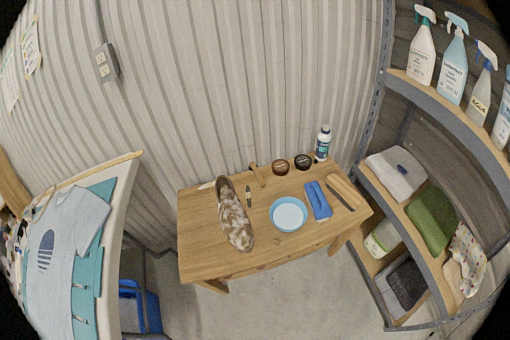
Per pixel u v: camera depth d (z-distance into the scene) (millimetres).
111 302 182
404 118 609
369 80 643
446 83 240
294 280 793
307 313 646
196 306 707
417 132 582
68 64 261
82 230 267
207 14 359
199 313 677
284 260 738
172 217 860
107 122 451
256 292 765
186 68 452
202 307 705
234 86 537
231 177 713
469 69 199
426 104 281
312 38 477
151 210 780
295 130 711
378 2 393
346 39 509
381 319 500
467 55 179
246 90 544
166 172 667
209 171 716
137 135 514
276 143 742
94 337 90
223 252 486
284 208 553
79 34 222
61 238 235
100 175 440
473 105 158
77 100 349
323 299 686
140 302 533
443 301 173
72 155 445
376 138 886
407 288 434
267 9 398
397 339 355
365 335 464
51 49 179
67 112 343
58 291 120
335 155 904
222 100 543
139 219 779
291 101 631
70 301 122
